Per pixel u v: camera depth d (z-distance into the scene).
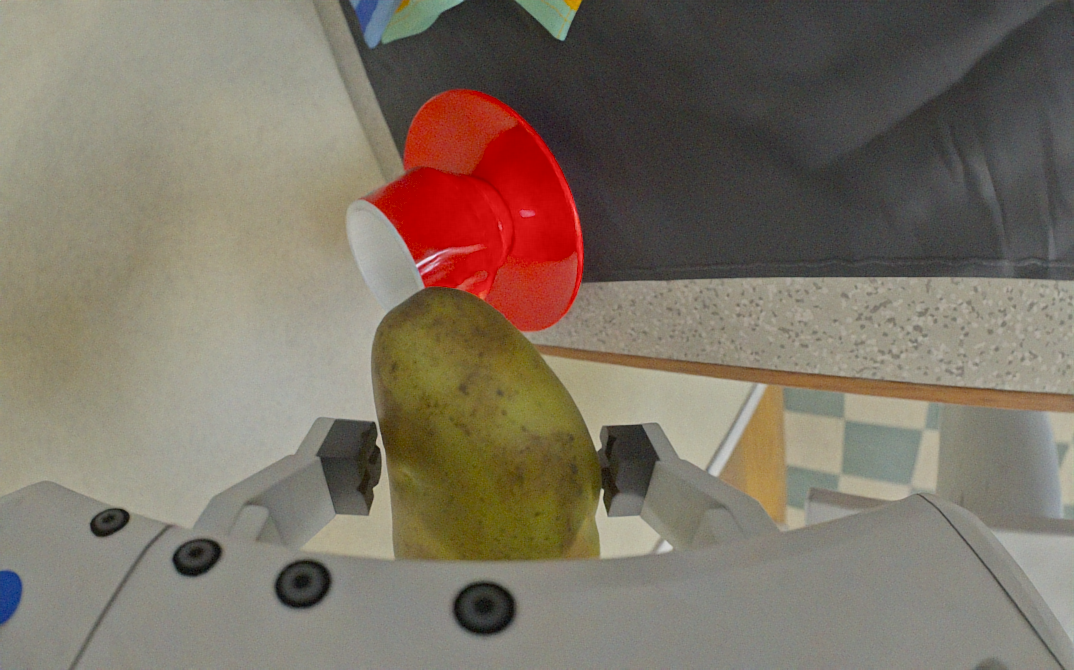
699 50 0.132
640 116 0.164
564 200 0.192
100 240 0.195
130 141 0.202
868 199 0.118
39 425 0.159
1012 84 0.062
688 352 0.214
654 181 0.176
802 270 0.149
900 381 0.138
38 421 0.159
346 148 0.321
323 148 0.308
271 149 0.279
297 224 0.299
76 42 0.148
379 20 0.222
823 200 0.130
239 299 0.272
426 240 0.183
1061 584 0.082
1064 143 0.055
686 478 0.081
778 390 1.191
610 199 0.198
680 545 0.084
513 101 0.205
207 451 0.254
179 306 0.241
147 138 0.211
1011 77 0.061
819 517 0.201
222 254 0.261
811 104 0.116
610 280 0.226
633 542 0.640
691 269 0.187
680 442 0.722
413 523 0.084
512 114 0.184
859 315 0.140
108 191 0.195
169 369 0.236
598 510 0.569
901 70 0.089
